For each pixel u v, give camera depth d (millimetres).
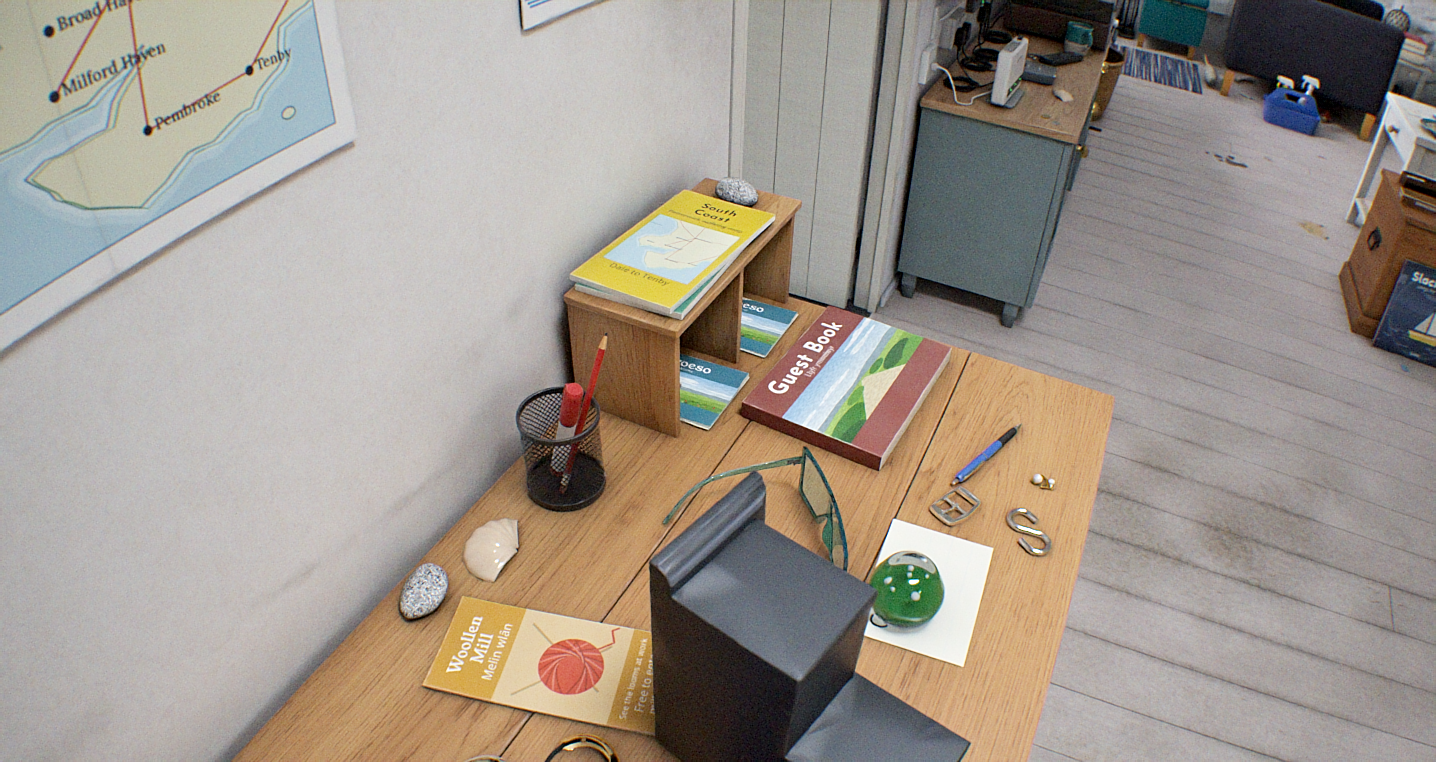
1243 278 2713
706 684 561
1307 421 2126
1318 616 1617
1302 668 1517
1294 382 2263
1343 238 3011
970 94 2188
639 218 1047
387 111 626
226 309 545
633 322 879
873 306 2454
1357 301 2504
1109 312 2512
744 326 1121
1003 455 945
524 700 694
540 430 987
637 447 946
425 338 754
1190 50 4730
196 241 507
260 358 586
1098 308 2527
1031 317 2476
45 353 426
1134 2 5117
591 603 781
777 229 1033
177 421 531
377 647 731
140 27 416
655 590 540
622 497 887
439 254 737
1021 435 971
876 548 840
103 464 483
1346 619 1605
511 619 758
